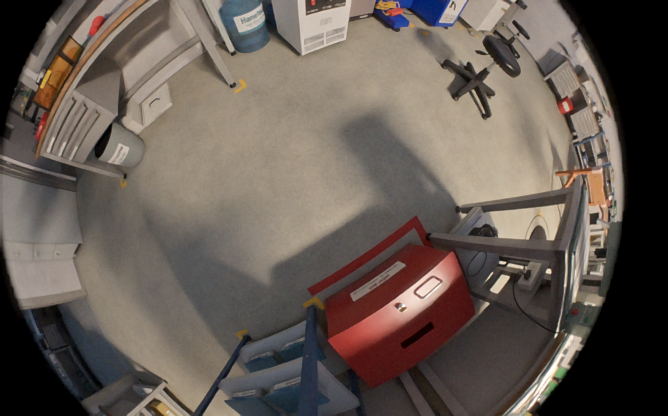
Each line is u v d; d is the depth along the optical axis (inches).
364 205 35.63
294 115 38.43
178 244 35.39
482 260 25.00
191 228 35.81
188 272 34.53
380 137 37.36
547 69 36.69
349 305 25.94
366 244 34.65
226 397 29.11
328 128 37.84
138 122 36.95
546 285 11.97
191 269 34.62
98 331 30.32
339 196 35.97
